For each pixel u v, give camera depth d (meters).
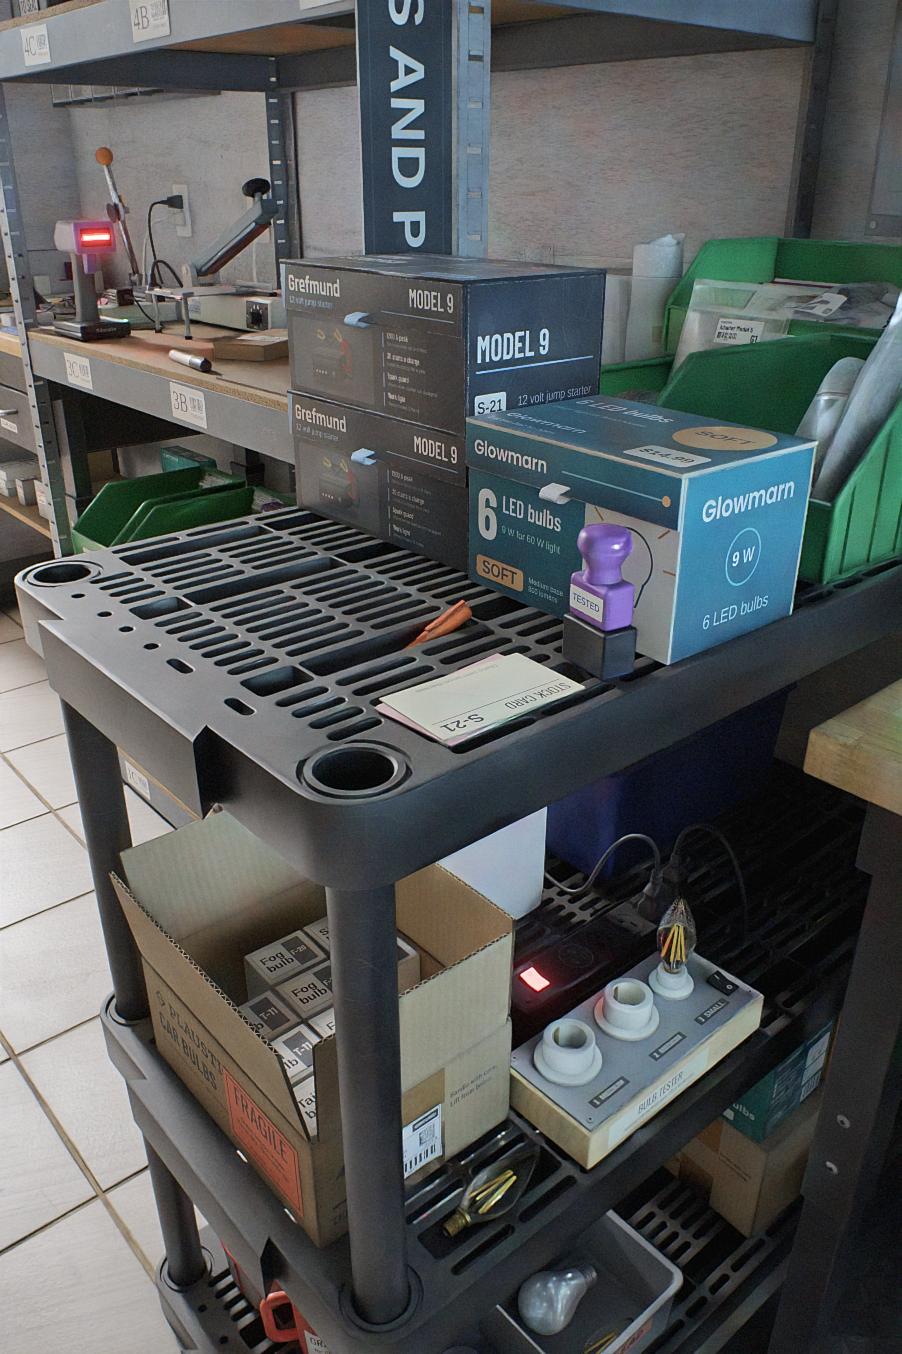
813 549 0.782
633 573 0.658
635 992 0.923
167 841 0.907
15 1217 1.286
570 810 1.160
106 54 1.398
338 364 0.852
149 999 0.913
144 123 2.557
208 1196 0.817
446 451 0.777
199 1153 0.844
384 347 0.799
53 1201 1.308
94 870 0.910
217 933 0.941
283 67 2.067
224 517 2.048
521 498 0.720
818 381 1.056
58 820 2.084
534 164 1.669
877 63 1.227
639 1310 1.124
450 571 0.815
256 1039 0.689
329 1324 0.731
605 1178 0.828
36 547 3.209
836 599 0.759
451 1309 0.737
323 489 0.922
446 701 0.605
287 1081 0.684
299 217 2.185
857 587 0.781
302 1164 0.739
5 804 2.136
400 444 0.816
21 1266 1.227
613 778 1.086
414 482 0.821
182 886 0.916
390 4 0.868
